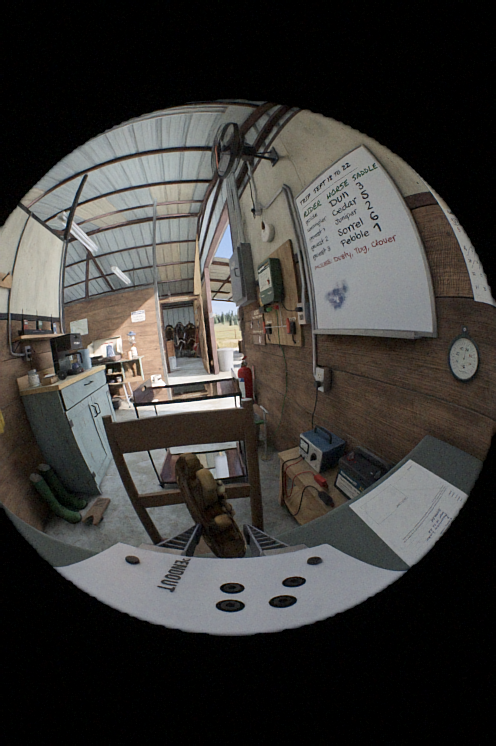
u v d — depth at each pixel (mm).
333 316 730
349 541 164
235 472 1245
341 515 221
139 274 6705
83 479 963
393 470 274
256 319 1587
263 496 1062
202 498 118
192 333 10609
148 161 1361
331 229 586
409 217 244
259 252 1323
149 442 406
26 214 393
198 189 2750
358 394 661
